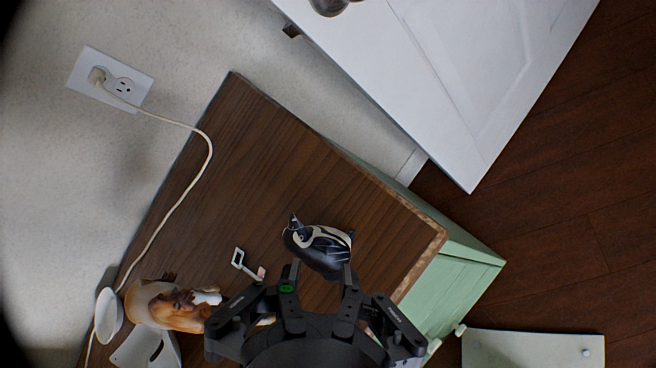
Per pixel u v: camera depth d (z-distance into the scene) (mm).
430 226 307
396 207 331
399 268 313
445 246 404
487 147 992
